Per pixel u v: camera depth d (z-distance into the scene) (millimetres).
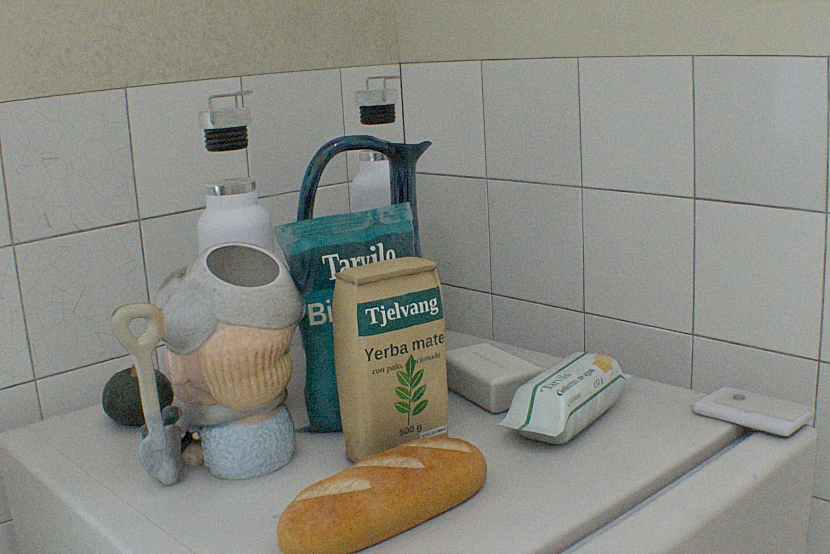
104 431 899
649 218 1004
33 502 837
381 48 1222
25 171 927
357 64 1200
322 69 1165
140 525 705
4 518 960
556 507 703
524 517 691
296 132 1153
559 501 712
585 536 688
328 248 841
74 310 988
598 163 1040
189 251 1076
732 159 913
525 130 1109
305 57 1144
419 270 770
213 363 739
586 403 823
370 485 667
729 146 912
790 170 867
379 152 969
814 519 919
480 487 734
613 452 791
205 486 771
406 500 671
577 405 808
